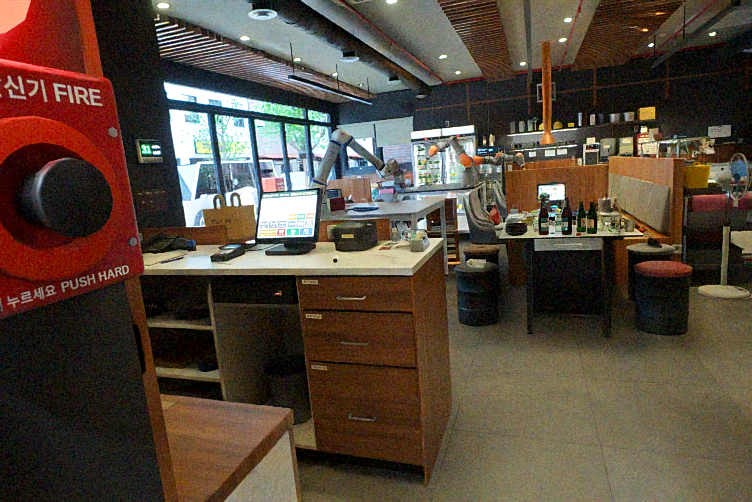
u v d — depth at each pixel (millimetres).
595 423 2170
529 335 3291
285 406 2156
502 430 2176
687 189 4057
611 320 3446
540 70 8537
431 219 5493
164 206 3209
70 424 299
